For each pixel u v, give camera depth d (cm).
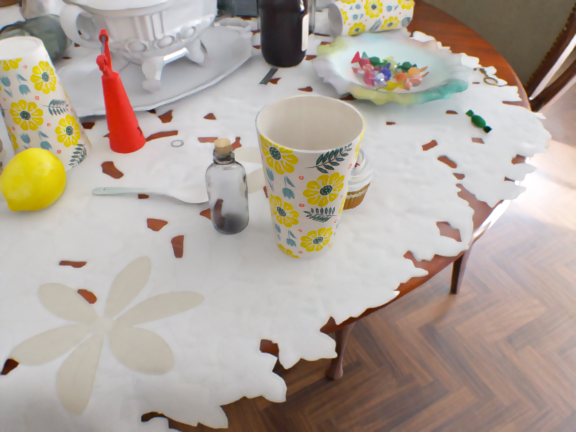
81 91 67.4
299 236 42.3
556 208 170.6
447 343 128.3
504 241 157.6
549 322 133.7
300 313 40.2
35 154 46.4
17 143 51.6
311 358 38.5
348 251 46.0
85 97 66.1
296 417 112.5
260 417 112.3
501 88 71.8
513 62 95.1
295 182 37.0
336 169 36.4
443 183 54.1
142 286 42.3
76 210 49.6
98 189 51.5
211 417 37.3
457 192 53.1
